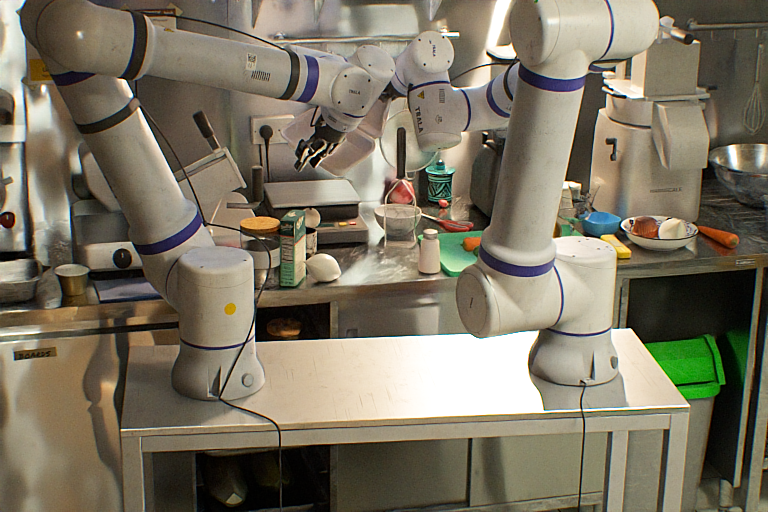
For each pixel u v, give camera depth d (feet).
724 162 14.341
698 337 13.542
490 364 10.231
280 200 12.694
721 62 14.304
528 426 9.526
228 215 12.382
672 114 12.457
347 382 9.898
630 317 15.006
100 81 9.203
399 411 9.467
